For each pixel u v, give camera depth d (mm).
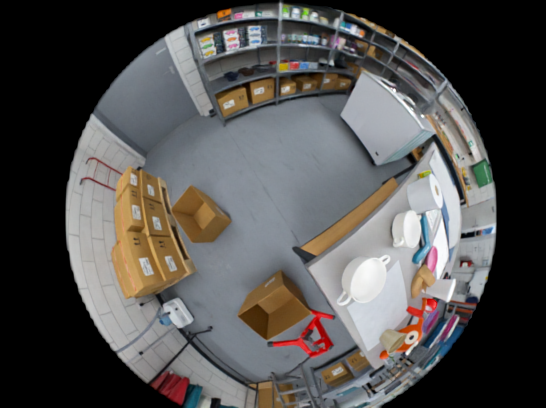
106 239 500
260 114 1422
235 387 579
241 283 1097
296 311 832
